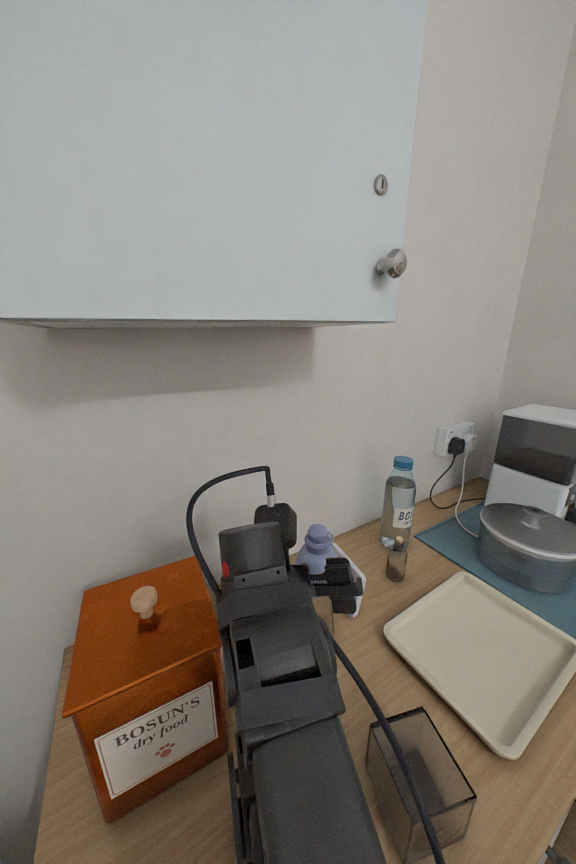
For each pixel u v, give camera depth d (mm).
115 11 220
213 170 275
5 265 225
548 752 386
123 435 490
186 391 522
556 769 371
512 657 495
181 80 248
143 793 341
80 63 218
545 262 884
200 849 317
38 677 521
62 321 265
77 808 346
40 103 213
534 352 938
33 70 208
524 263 923
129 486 515
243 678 175
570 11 746
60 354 424
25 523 454
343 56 306
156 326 414
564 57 777
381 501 873
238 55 263
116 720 300
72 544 494
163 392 504
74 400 445
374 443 795
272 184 304
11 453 425
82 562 509
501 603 588
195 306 297
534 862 307
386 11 316
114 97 231
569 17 749
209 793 356
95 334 438
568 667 462
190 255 284
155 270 273
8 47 200
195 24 243
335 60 303
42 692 531
